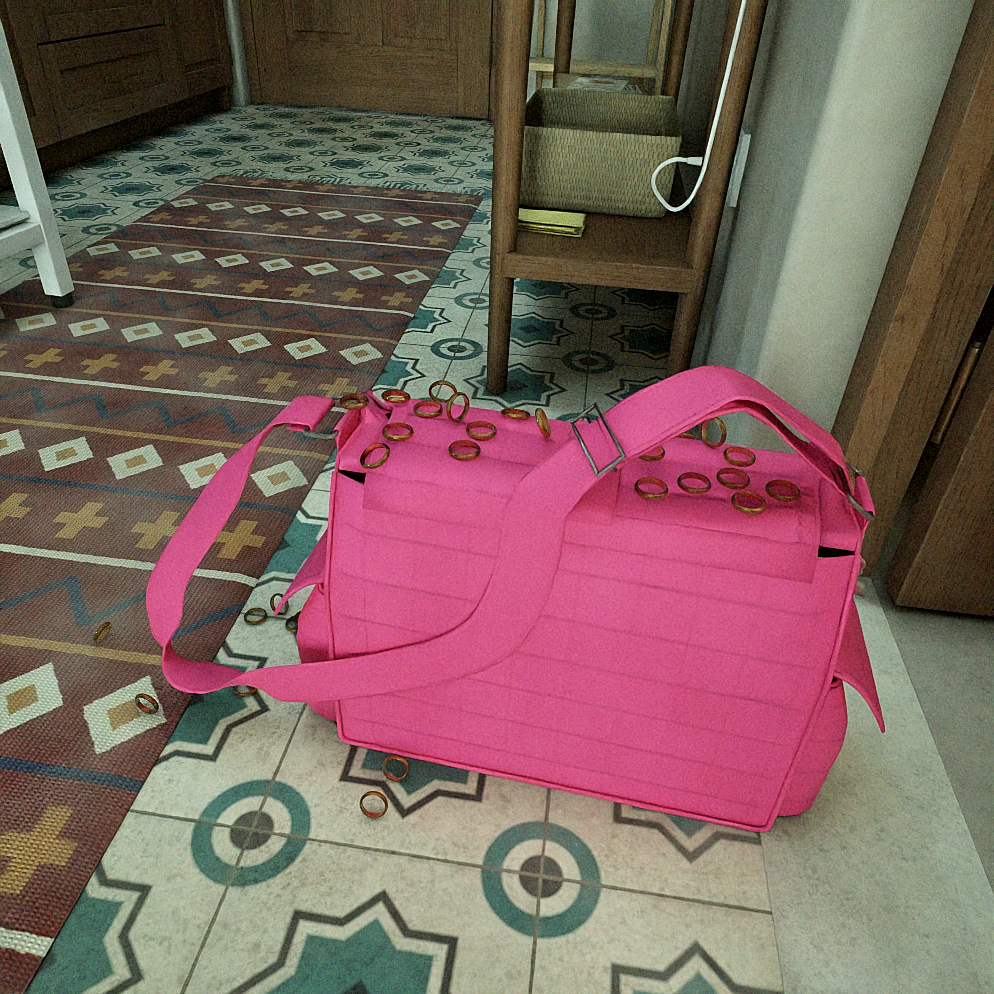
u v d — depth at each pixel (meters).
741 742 0.508
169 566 0.598
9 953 0.465
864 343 0.683
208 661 0.660
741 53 0.806
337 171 2.058
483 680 0.530
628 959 0.480
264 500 0.844
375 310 1.288
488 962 0.476
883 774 0.596
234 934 0.483
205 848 0.528
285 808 0.554
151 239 1.536
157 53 2.217
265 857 0.524
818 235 0.648
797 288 0.675
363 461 0.485
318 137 2.394
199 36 2.421
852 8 0.565
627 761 0.542
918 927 0.503
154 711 0.604
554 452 0.460
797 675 0.469
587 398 1.077
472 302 1.347
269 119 2.594
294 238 1.577
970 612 0.734
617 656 0.490
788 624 0.455
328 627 0.530
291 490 0.862
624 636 0.482
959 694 0.666
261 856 0.525
